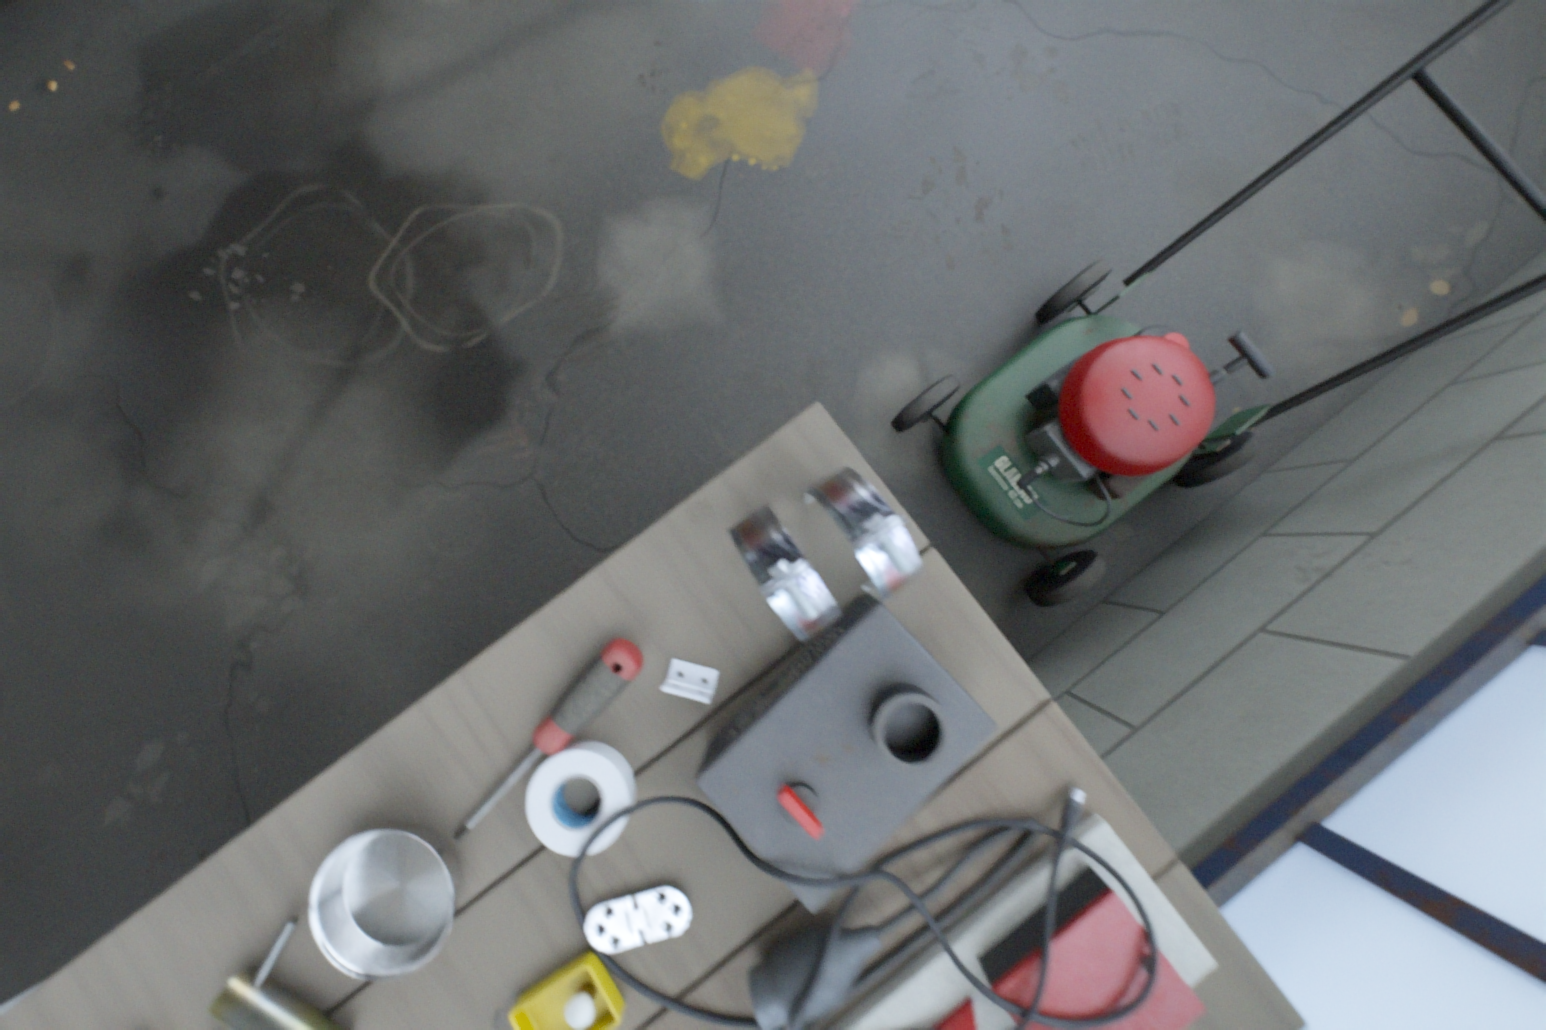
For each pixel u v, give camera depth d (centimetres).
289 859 40.6
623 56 132.0
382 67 132.1
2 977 115.5
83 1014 39.8
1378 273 126.4
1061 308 113.2
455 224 128.7
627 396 125.1
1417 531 76.8
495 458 124.1
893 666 35.7
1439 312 125.5
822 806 35.0
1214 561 104.3
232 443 124.7
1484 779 50.8
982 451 108.6
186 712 119.8
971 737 35.3
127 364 126.4
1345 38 131.3
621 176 129.5
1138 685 87.7
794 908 40.2
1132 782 71.8
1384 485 90.3
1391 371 123.7
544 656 41.7
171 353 126.6
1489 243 126.8
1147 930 35.4
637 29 132.6
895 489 122.9
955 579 42.0
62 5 134.0
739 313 126.5
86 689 120.4
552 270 127.7
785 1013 35.7
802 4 132.8
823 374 125.2
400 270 127.9
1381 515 84.5
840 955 36.4
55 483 124.2
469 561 122.2
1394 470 92.0
